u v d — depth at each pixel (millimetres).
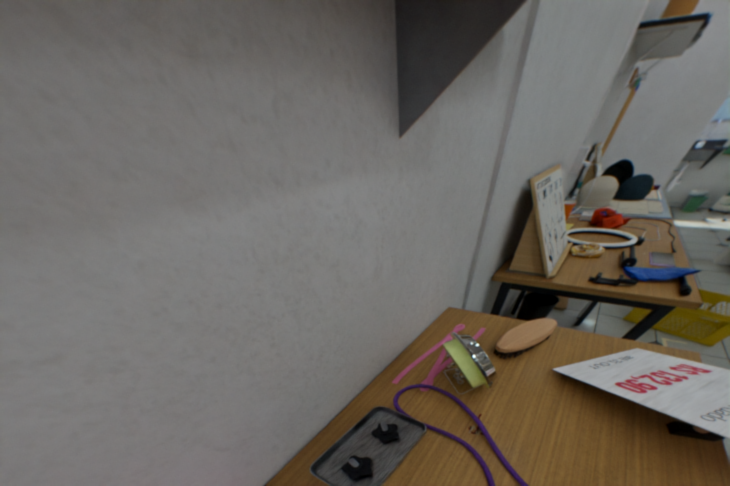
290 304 210
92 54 88
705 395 314
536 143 575
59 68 85
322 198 189
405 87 194
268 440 270
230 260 156
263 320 196
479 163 381
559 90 535
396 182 248
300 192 173
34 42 80
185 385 169
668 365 392
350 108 175
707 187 4138
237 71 120
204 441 203
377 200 238
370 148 204
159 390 157
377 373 432
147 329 138
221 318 168
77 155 95
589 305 1743
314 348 262
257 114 134
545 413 364
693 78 1849
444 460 317
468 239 497
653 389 334
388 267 307
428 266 401
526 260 815
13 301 99
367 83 176
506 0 148
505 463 305
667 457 311
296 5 127
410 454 324
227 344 181
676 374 365
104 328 124
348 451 328
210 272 150
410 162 252
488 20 156
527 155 561
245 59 121
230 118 126
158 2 94
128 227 115
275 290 192
